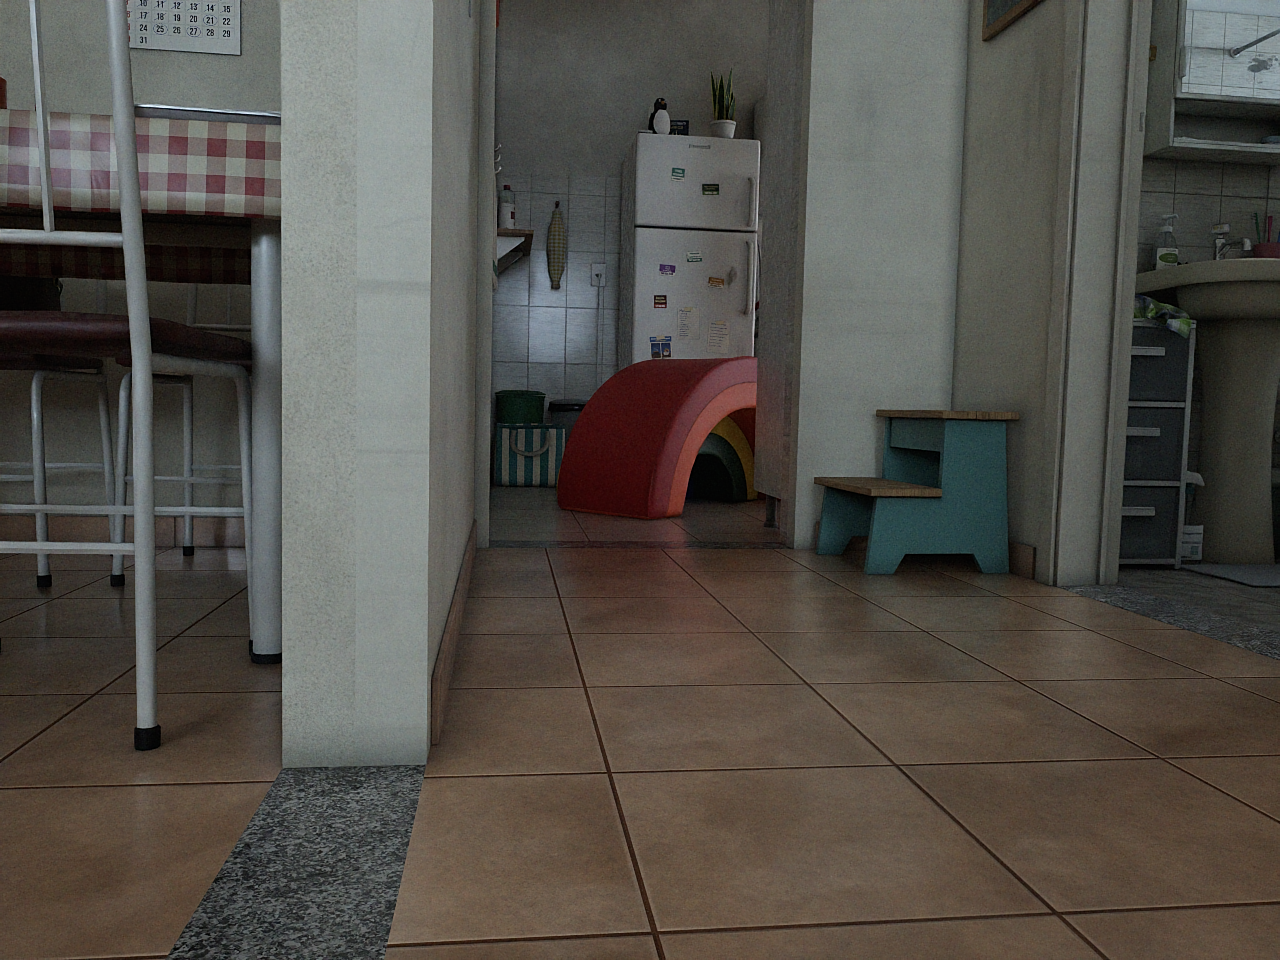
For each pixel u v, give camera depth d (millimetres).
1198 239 2863
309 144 995
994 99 2582
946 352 2795
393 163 1007
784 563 2514
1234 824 950
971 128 2708
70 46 2436
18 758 1047
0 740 1100
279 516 1437
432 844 866
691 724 1213
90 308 2487
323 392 1015
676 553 2643
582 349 5295
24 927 716
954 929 744
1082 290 2215
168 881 789
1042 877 831
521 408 4965
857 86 2705
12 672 1368
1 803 931
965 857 866
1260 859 875
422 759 1057
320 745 1041
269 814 921
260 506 1427
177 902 756
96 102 2453
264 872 808
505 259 5069
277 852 844
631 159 4808
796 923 747
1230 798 1016
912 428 2569
